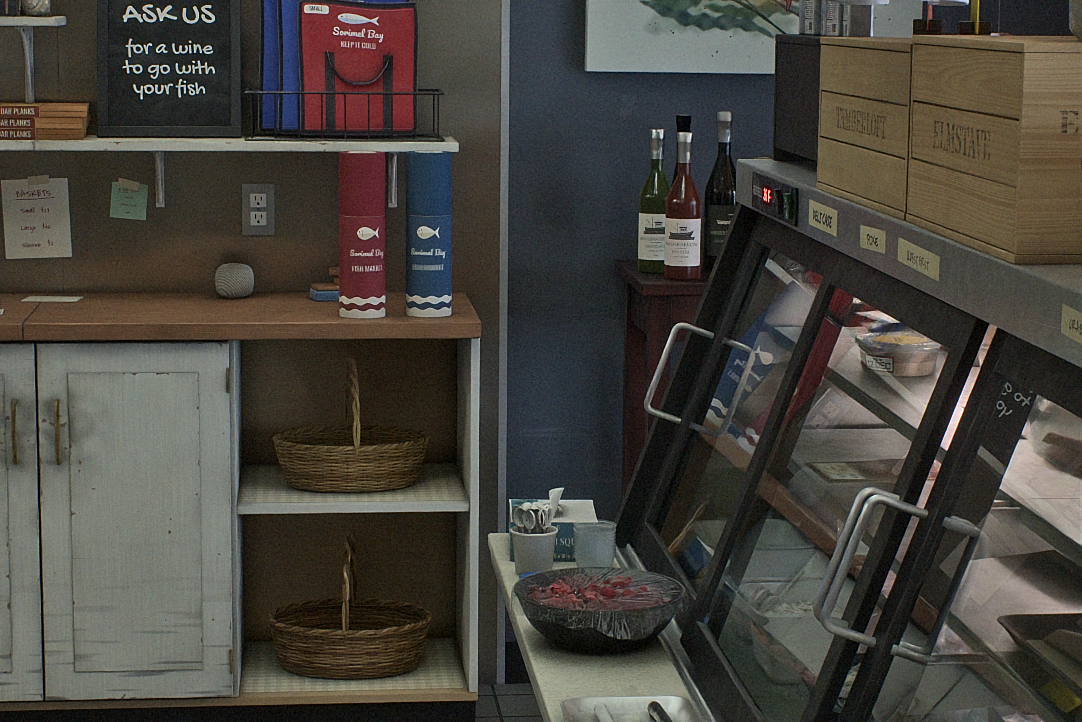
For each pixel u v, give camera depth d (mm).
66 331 4485
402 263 5013
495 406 5085
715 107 5032
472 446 4652
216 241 4963
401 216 4996
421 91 4924
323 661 4791
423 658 4972
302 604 4985
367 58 4814
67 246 4928
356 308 4584
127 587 4602
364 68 4810
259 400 5014
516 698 5083
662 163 4784
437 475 4939
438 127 4770
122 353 4529
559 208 5031
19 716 4694
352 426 4941
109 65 4804
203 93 4820
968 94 2286
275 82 4858
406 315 4641
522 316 5061
